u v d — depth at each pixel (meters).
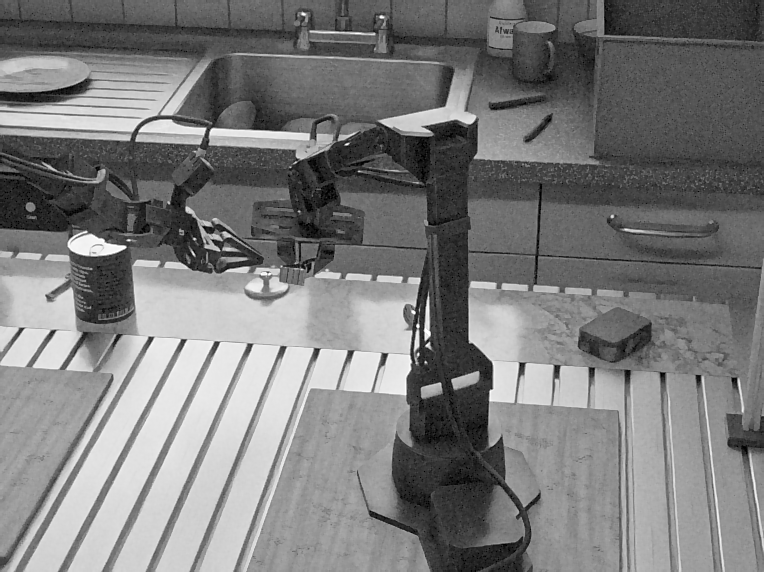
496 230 2.459
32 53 2.838
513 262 2.481
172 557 1.661
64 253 2.568
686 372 2.028
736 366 2.043
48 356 2.062
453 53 2.827
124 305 2.149
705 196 2.386
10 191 2.522
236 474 1.828
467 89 2.641
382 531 1.685
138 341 2.101
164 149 2.424
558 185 2.409
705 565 1.652
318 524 1.697
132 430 1.895
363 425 1.884
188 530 1.706
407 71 2.794
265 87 2.842
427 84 2.799
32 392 1.953
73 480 1.815
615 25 2.654
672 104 2.316
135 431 1.904
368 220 2.480
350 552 1.650
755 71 2.275
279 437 1.881
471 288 2.250
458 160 1.590
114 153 2.439
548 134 2.458
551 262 2.473
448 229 1.606
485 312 2.181
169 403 1.953
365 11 2.914
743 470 1.818
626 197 2.404
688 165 2.340
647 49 2.281
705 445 1.890
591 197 2.411
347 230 1.983
